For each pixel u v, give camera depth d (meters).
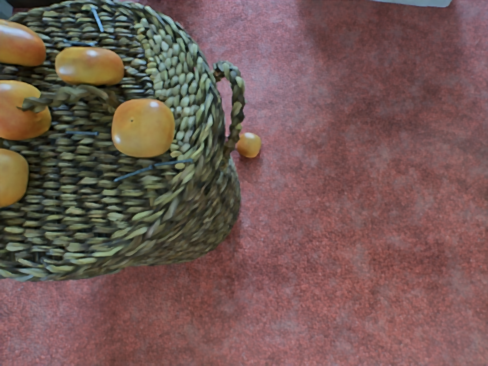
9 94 0.367
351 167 0.909
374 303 0.791
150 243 0.401
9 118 0.365
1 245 0.382
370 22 1.063
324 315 0.794
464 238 0.818
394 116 0.946
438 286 0.789
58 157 0.415
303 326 0.791
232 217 0.794
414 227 0.840
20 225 0.390
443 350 0.745
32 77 0.458
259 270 0.843
